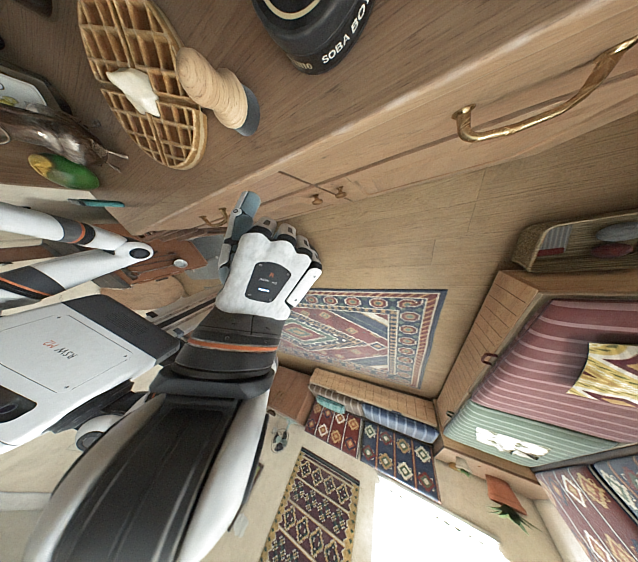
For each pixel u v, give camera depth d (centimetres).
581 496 85.7
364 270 104.7
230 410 7.8
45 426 25.3
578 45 11.6
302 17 9.8
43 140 22.2
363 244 93.5
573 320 46.3
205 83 12.5
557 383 61.0
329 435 195.3
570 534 107.8
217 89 13.2
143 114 20.1
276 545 138.2
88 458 5.8
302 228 102.4
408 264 90.9
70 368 29.3
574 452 84.0
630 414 57.5
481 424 101.6
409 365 153.1
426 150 26.6
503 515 125.0
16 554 120.0
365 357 175.2
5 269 141.7
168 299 235.4
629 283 47.8
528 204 59.1
